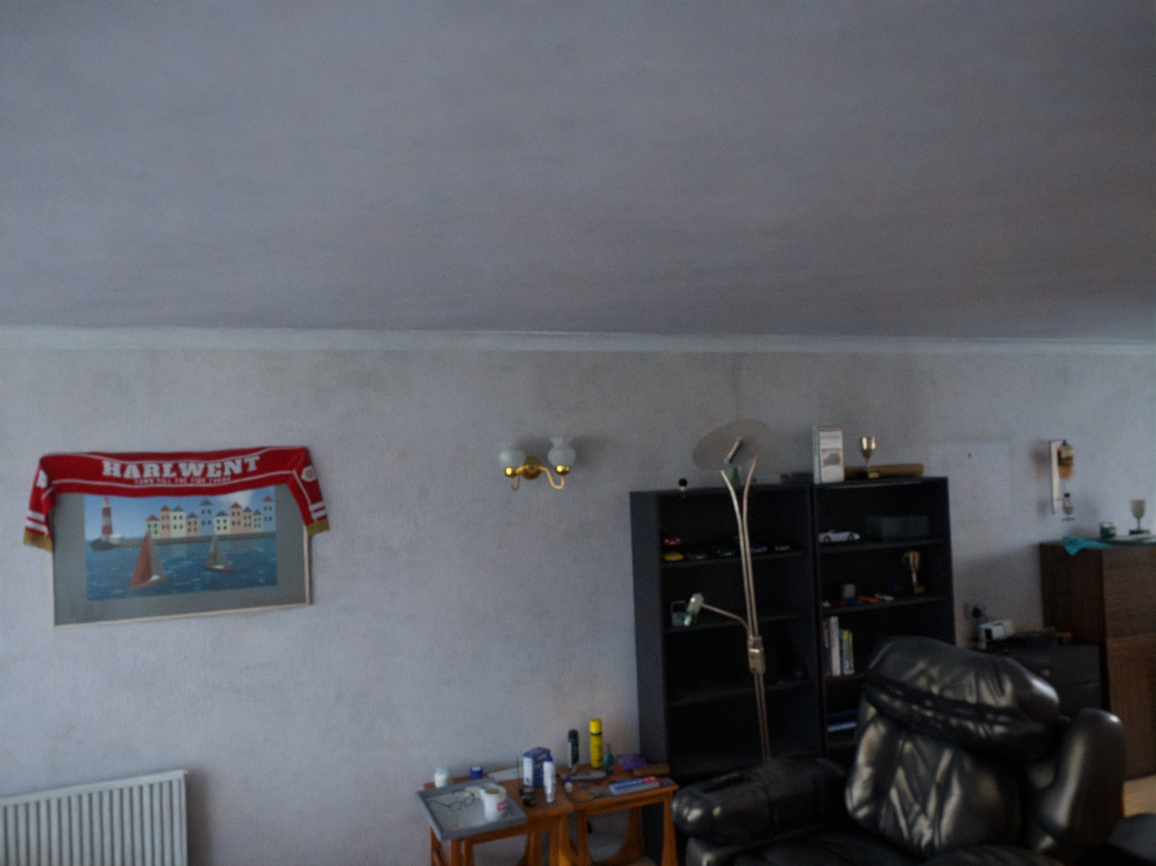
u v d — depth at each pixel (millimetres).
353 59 1137
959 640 4532
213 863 3254
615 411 3891
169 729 3217
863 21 1088
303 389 3425
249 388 3355
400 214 1859
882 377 4416
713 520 4028
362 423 3500
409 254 2221
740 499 4082
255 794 3313
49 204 1696
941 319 3792
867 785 2905
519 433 3730
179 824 3138
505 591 3685
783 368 4210
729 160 1593
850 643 4006
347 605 3456
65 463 3104
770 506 4138
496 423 3696
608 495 3866
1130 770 4387
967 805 2557
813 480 4176
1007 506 4678
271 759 3337
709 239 2186
